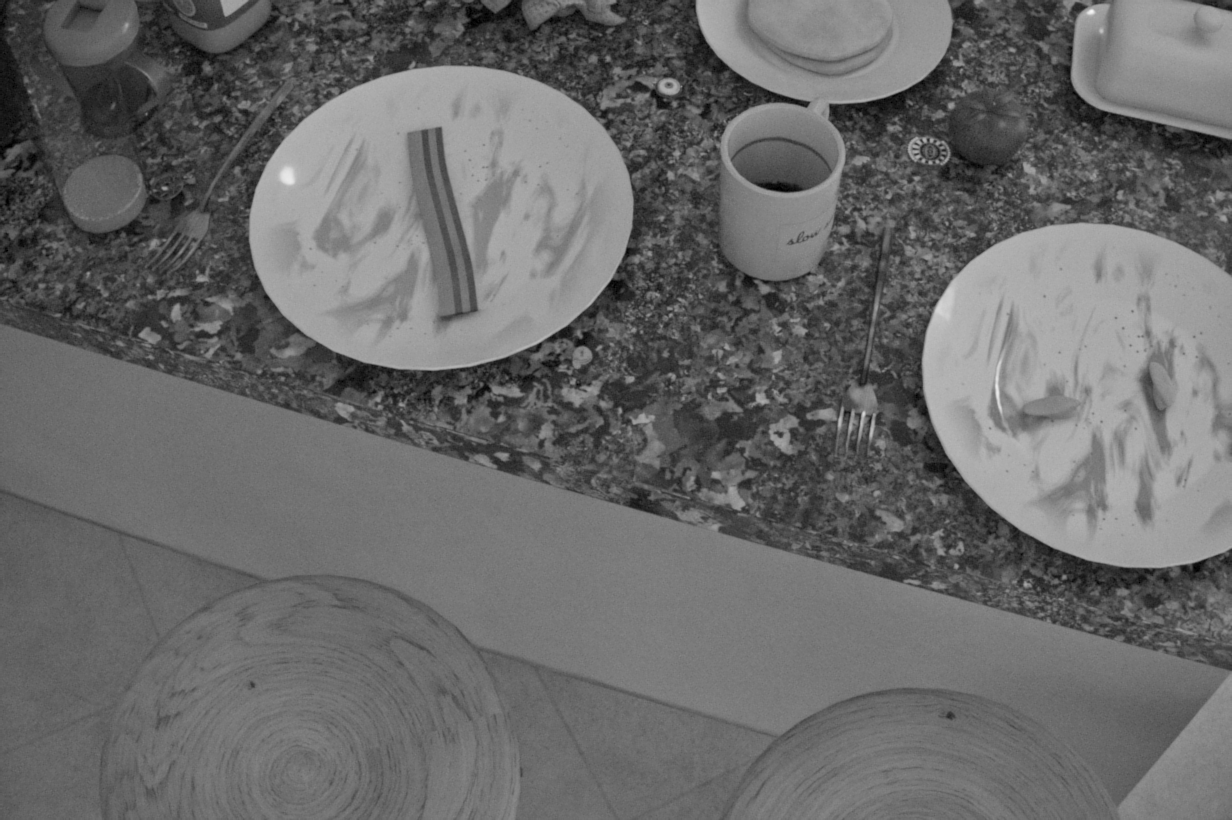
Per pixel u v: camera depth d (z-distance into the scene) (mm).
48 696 1902
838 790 1199
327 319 1077
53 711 1891
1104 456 1034
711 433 1049
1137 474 1027
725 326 1094
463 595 1817
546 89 1180
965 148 1153
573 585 1701
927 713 1230
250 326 1093
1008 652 1525
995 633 1501
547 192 1149
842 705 1234
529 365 1077
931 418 1029
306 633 1266
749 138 1090
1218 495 1012
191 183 1158
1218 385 1064
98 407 1718
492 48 1233
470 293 1089
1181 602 983
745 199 1047
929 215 1146
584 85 1212
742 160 1104
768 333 1091
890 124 1193
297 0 1264
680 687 1844
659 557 1583
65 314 1099
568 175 1151
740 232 1079
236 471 1737
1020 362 1073
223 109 1201
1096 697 1549
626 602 1695
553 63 1224
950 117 1159
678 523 1512
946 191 1158
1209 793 1838
